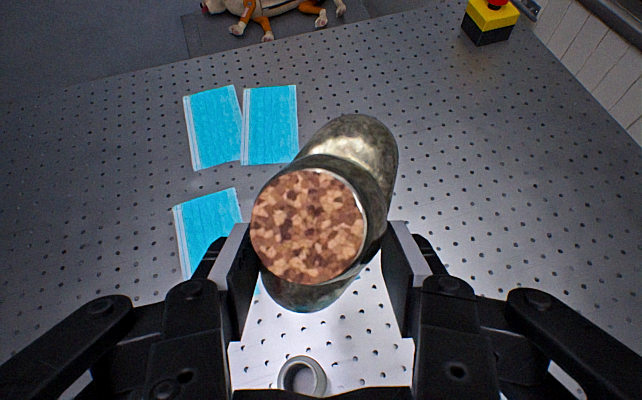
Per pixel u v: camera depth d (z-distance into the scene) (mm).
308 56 669
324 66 653
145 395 51
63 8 1271
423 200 504
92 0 1279
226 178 539
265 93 622
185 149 571
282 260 66
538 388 79
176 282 462
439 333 62
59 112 627
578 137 546
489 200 503
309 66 655
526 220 482
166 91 640
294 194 66
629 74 596
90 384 81
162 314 83
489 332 77
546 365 78
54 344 67
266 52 681
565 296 430
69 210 524
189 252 480
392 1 1348
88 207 525
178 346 60
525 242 466
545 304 75
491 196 502
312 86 629
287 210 66
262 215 66
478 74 624
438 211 495
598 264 447
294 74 647
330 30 705
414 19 710
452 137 558
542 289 435
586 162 523
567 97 588
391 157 123
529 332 73
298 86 631
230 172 545
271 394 59
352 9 1263
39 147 588
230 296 92
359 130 123
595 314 418
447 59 647
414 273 91
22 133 606
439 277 87
